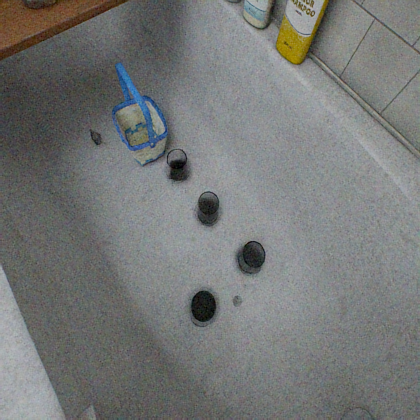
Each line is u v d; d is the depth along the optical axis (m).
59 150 0.803
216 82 0.709
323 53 0.477
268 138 0.640
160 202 0.772
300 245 0.701
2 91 0.706
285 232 0.733
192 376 0.599
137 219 0.746
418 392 0.343
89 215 0.729
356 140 0.441
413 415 0.326
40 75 0.834
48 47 0.821
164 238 0.731
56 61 0.851
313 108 0.483
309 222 0.647
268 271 0.712
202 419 0.523
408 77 0.382
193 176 0.811
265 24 0.513
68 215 0.653
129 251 0.708
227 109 0.727
